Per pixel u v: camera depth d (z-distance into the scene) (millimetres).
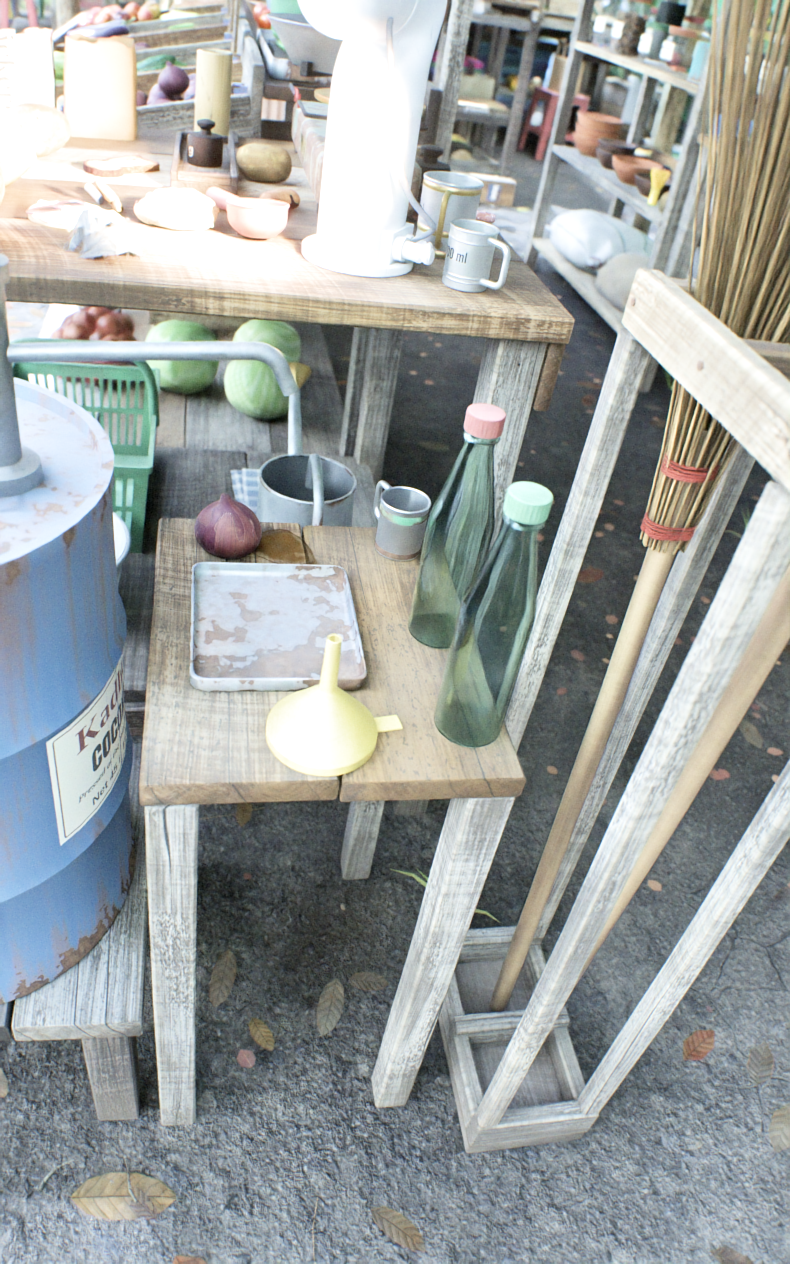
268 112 4448
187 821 685
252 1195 975
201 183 1128
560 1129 1038
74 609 666
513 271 1042
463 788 707
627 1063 941
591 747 890
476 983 1201
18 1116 1003
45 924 821
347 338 3033
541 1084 1102
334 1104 1070
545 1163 1043
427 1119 1070
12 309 2850
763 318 641
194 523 935
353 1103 1074
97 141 1308
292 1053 1113
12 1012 862
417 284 955
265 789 676
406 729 736
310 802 1431
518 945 1078
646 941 1312
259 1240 938
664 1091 1132
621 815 675
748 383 525
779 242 594
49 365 1582
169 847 701
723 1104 1125
